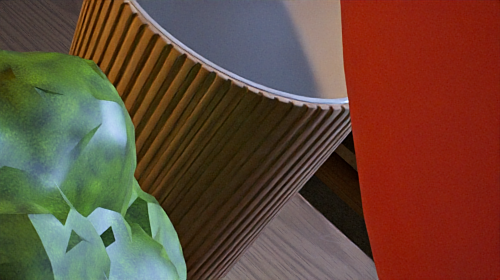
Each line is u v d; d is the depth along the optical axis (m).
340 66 0.463
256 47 0.485
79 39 0.425
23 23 0.575
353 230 1.884
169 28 0.483
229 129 0.401
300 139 0.408
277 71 0.483
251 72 0.489
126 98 0.408
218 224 0.432
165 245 0.326
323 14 0.470
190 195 0.419
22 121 0.275
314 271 0.530
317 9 0.472
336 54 0.465
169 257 0.325
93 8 0.415
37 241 0.260
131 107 0.407
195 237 0.433
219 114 0.396
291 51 0.479
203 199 0.420
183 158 0.409
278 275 0.517
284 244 0.535
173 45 0.389
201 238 0.434
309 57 0.475
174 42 0.390
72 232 0.270
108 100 0.291
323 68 0.469
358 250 0.555
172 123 0.402
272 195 0.429
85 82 0.291
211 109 0.396
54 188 0.275
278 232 0.540
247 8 0.481
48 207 0.270
